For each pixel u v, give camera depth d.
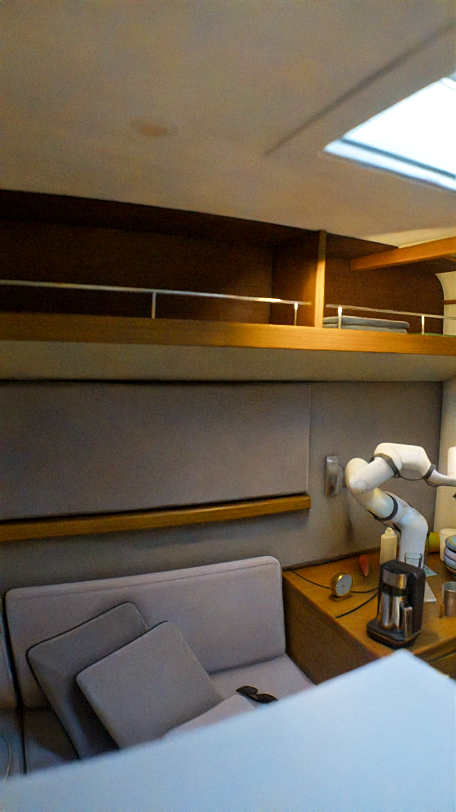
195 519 1.635
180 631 1.552
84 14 0.450
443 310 2.314
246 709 1.270
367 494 1.700
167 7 0.456
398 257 1.748
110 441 1.472
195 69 0.596
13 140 0.774
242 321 1.771
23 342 1.154
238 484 1.730
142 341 1.253
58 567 1.424
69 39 0.494
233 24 0.498
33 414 1.335
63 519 1.403
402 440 2.196
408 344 1.755
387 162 0.977
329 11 0.476
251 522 1.813
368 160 0.951
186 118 0.748
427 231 1.500
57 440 1.378
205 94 0.669
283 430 1.817
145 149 0.873
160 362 1.453
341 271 1.991
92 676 1.116
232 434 1.707
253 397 1.746
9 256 1.318
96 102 0.668
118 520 1.486
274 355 1.604
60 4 0.425
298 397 1.846
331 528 2.015
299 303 1.514
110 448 1.473
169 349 1.396
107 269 1.494
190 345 1.331
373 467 1.603
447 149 1.094
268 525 1.853
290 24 0.501
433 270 2.172
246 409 1.732
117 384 1.486
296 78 0.628
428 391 2.265
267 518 1.849
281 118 0.757
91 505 1.445
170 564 1.642
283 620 1.779
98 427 1.448
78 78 0.590
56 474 1.379
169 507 1.635
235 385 1.709
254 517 1.819
